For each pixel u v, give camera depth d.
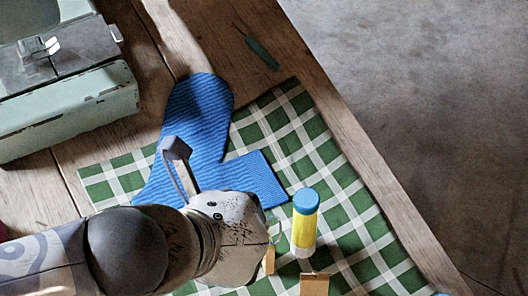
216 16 1.310
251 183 1.165
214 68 1.263
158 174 1.169
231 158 1.188
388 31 2.288
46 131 1.158
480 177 2.077
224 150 1.191
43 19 1.069
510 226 2.014
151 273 0.787
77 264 0.766
